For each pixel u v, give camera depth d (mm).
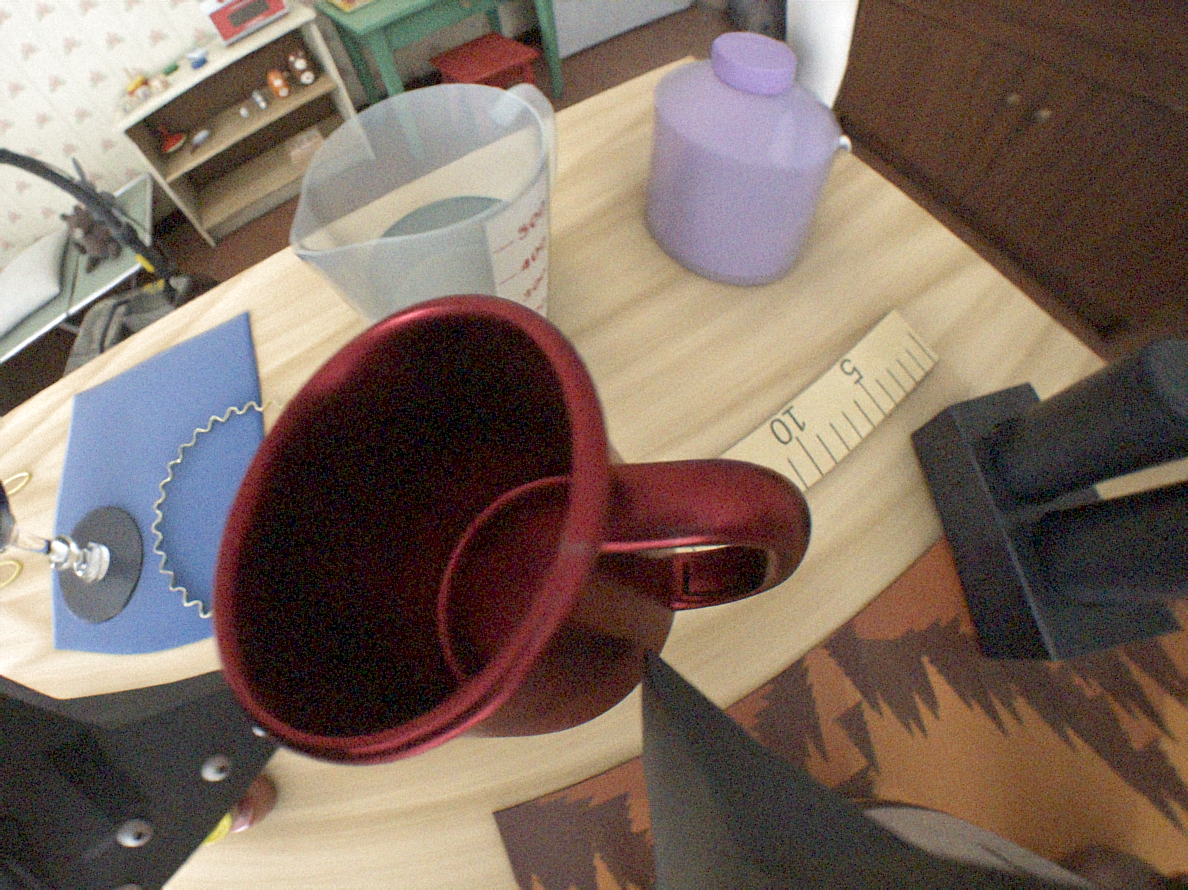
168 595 233
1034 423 53
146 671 213
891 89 610
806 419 139
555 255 247
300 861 134
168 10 1393
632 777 107
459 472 139
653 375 189
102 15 1341
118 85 1542
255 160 1867
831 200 175
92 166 1744
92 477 306
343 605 116
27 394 1866
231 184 1838
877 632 85
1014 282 433
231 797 72
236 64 1581
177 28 1448
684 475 51
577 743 126
